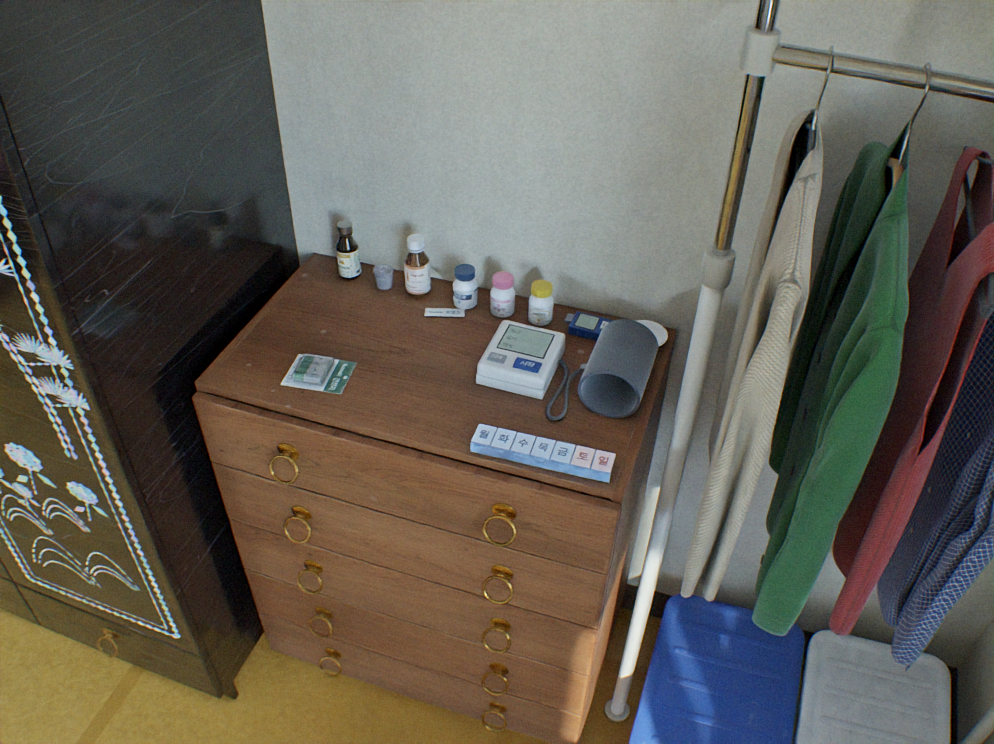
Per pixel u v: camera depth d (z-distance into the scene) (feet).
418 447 4.722
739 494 3.720
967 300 3.108
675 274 5.230
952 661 6.569
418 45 4.842
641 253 5.218
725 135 4.583
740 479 3.685
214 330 5.338
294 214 5.927
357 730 6.575
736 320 4.898
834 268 3.961
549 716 6.017
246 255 5.490
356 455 4.839
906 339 4.039
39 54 3.524
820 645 6.241
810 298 4.629
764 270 3.508
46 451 4.956
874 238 3.307
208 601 5.997
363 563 5.528
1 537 6.018
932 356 3.442
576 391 5.014
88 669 6.889
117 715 6.590
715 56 4.337
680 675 6.074
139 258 4.497
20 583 6.458
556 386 5.045
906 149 3.399
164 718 6.591
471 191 5.342
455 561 5.170
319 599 6.024
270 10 5.000
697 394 4.414
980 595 6.028
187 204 4.783
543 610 5.195
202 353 5.269
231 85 4.899
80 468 4.936
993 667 5.855
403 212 5.613
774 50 3.240
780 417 5.106
